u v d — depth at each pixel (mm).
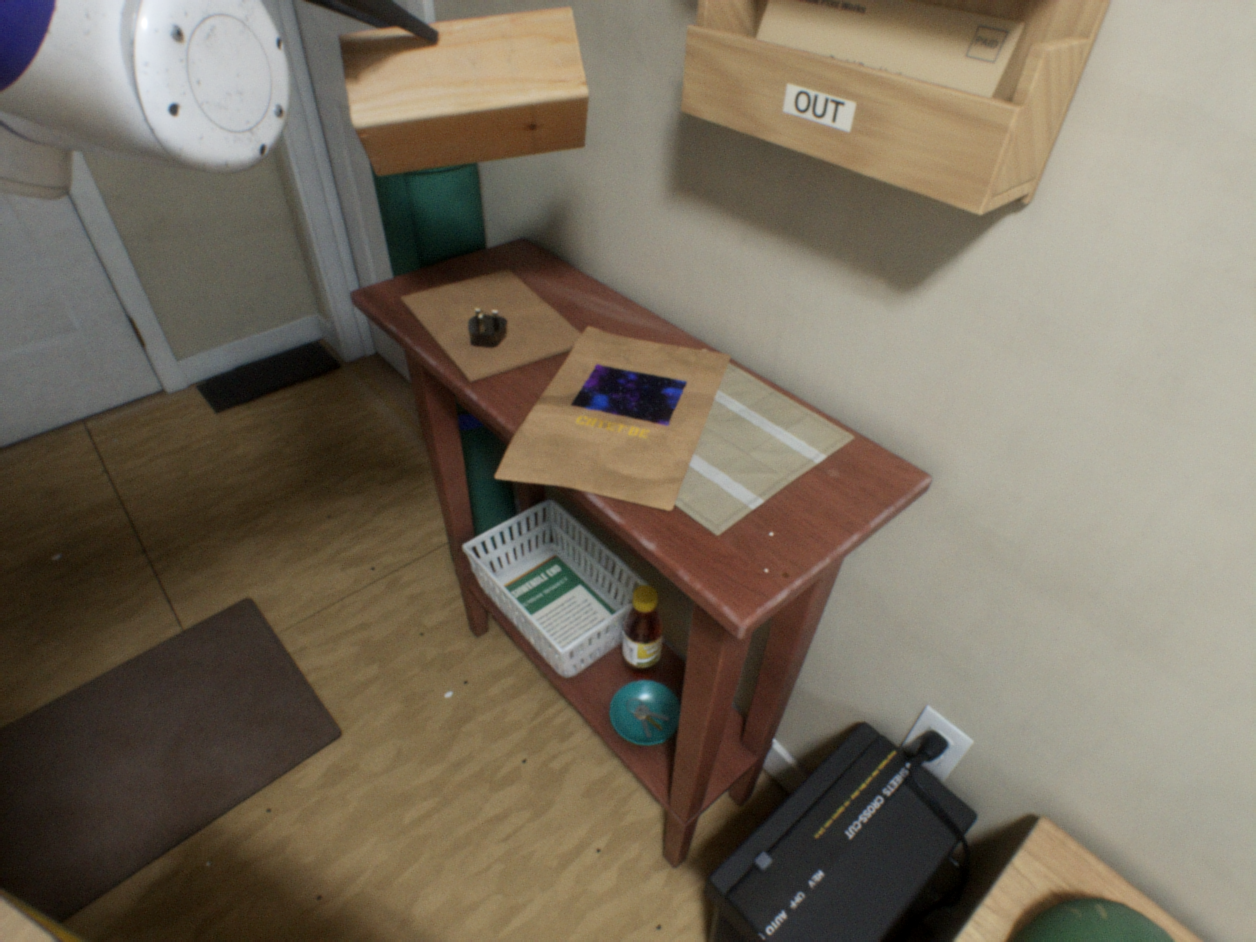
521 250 1115
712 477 732
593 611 1340
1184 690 654
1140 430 587
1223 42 443
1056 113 513
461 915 1139
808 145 601
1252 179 462
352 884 1167
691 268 915
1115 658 695
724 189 816
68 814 1223
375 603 1594
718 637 727
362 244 2004
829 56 619
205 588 1609
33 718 1353
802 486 729
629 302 1001
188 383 2172
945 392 714
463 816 1256
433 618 1569
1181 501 586
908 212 660
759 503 706
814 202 733
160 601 1578
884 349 747
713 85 648
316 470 1913
